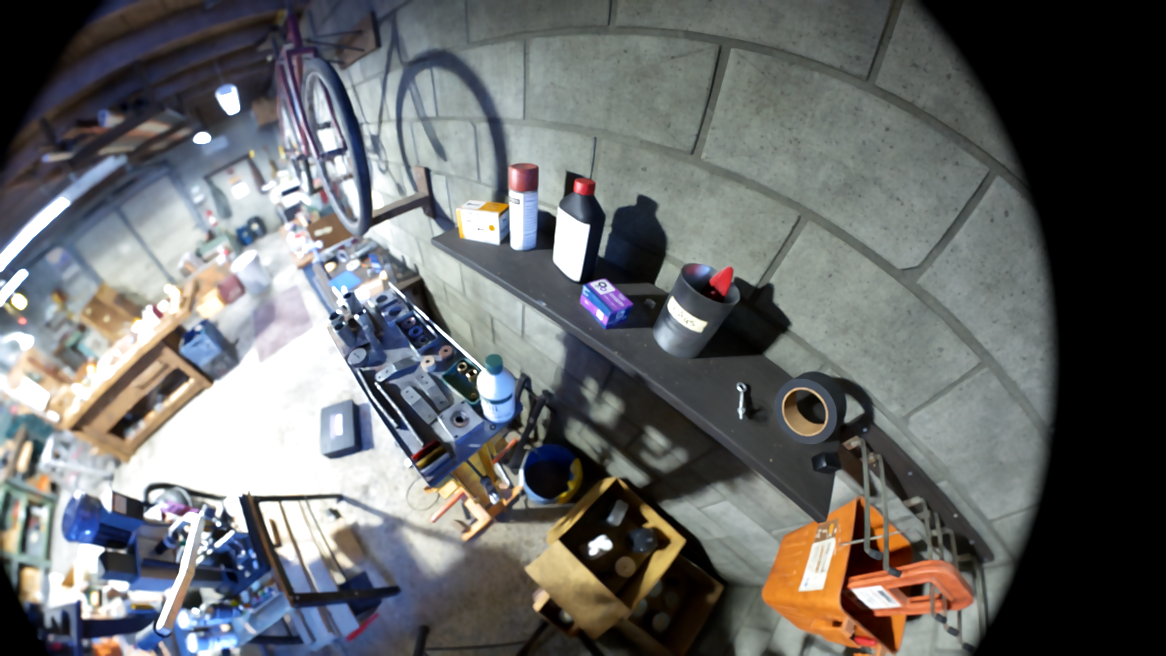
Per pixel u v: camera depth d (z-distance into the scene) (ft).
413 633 3.603
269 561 2.259
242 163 11.001
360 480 5.404
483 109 1.909
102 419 3.759
